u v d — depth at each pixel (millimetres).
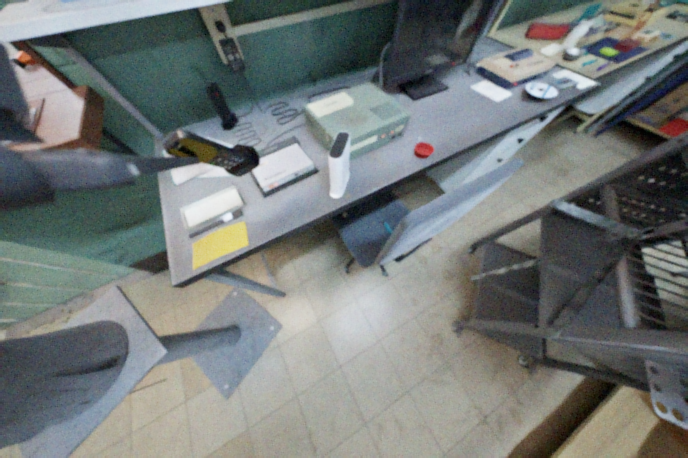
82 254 866
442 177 1102
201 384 960
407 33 541
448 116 648
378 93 587
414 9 500
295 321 1086
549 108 655
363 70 813
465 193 368
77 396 377
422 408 895
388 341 1027
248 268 1242
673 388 391
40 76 512
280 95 732
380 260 581
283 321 1087
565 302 646
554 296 657
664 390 391
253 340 1035
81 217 737
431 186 1528
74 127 397
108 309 501
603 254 721
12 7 341
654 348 375
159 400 934
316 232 1356
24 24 305
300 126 643
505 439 839
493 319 941
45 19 310
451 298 1123
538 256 1230
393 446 838
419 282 1171
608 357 493
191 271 411
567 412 875
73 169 140
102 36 441
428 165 543
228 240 442
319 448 841
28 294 1199
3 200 125
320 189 510
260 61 619
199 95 613
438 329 1048
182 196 511
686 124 1508
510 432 849
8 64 117
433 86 718
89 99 464
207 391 946
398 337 1035
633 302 438
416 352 1000
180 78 560
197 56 541
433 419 876
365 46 738
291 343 1035
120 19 342
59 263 1294
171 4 356
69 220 726
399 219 880
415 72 655
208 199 497
